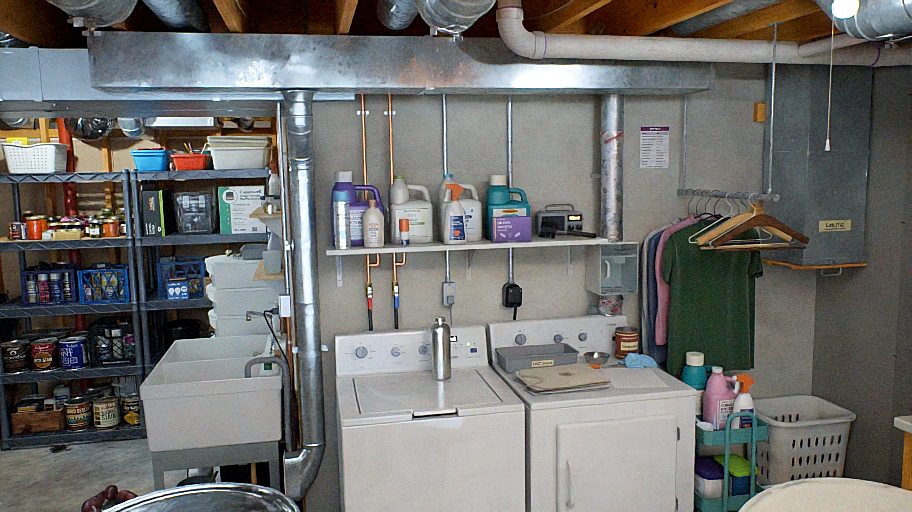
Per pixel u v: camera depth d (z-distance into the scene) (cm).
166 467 329.8
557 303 350.0
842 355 361.2
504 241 312.5
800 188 333.0
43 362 474.9
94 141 537.5
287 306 327.0
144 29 296.8
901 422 251.0
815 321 379.5
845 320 358.1
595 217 348.7
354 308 330.3
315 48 276.4
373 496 263.2
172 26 266.1
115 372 484.1
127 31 262.9
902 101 318.2
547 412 272.6
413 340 319.3
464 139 331.3
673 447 281.1
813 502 239.7
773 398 373.4
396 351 313.6
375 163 324.4
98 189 542.0
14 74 283.1
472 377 306.0
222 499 199.5
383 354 315.7
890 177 326.5
